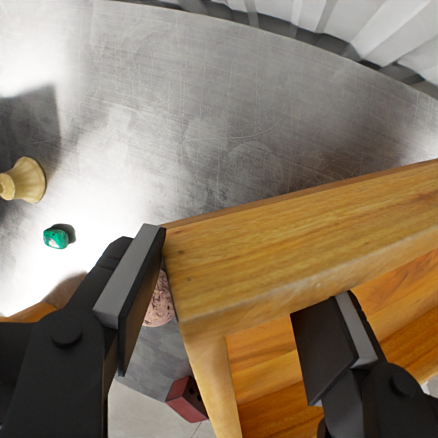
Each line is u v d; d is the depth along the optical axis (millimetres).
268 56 284
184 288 63
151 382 505
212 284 63
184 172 350
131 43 311
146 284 63
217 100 313
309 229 79
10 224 460
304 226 80
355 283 66
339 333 56
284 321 130
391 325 175
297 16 258
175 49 303
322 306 67
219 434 84
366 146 290
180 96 320
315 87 283
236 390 147
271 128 309
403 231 70
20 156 405
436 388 1360
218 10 328
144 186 369
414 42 182
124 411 2122
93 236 417
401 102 264
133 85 328
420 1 141
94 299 52
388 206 84
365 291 141
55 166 393
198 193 355
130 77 325
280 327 131
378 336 175
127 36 308
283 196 104
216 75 303
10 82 366
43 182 403
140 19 298
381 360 53
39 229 443
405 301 166
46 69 346
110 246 69
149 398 1951
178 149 342
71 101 353
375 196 93
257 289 59
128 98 335
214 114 319
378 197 91
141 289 57
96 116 352
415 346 167
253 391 154
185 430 2012
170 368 476
